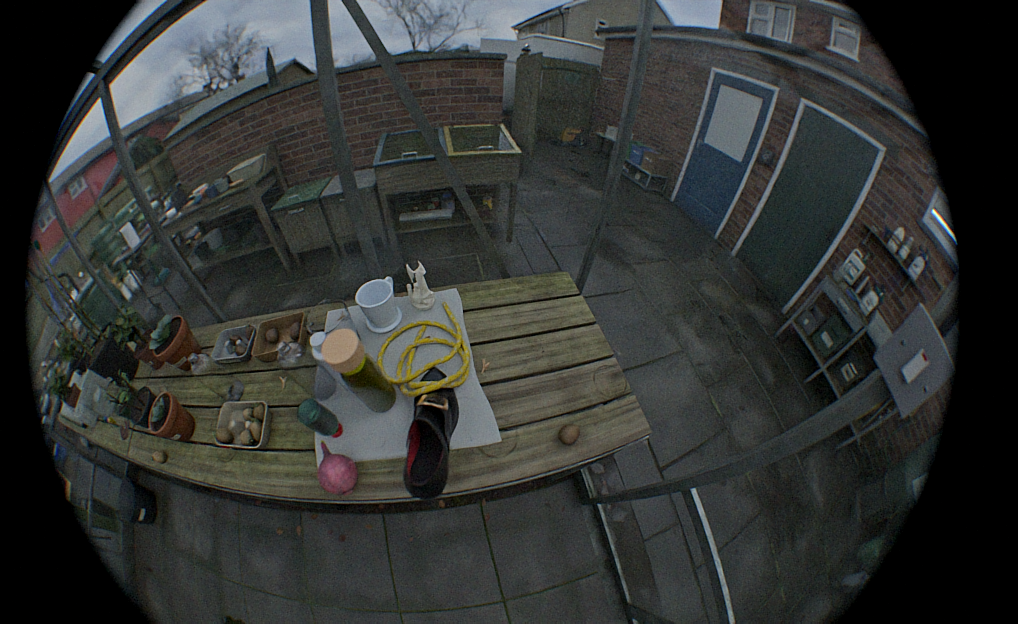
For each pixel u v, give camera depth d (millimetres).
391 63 313
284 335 566
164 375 416
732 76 1542
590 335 609
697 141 2478
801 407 1107
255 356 475
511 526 895
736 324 1683
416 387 460
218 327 564
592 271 2013
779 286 1834
